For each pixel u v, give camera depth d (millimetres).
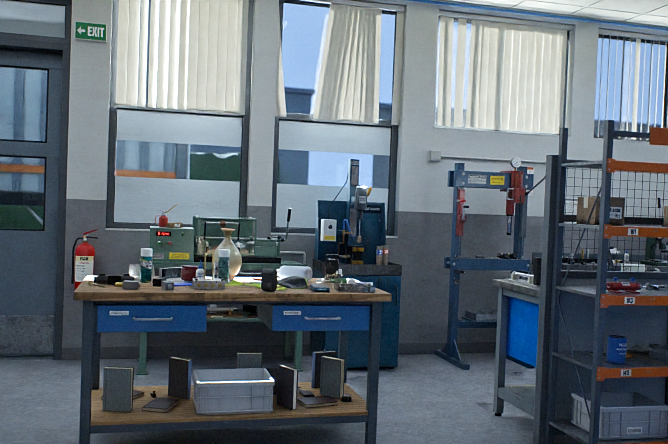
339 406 3922
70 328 5724
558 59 6796
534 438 4072
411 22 6359
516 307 4513
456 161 6516
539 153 6727
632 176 6992
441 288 6524
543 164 6742
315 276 6056
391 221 6485
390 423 4370
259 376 4013
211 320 5455
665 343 4246
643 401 3958
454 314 6164
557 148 6773
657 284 4217
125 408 3673
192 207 6057
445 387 5306
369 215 6264
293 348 6191
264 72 6044
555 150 6768
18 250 5726
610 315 4144
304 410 3821
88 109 5699
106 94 5729
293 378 3809
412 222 6430
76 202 5701
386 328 5789
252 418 3687
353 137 6393
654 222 4180
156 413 3666
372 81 6337
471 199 6568
